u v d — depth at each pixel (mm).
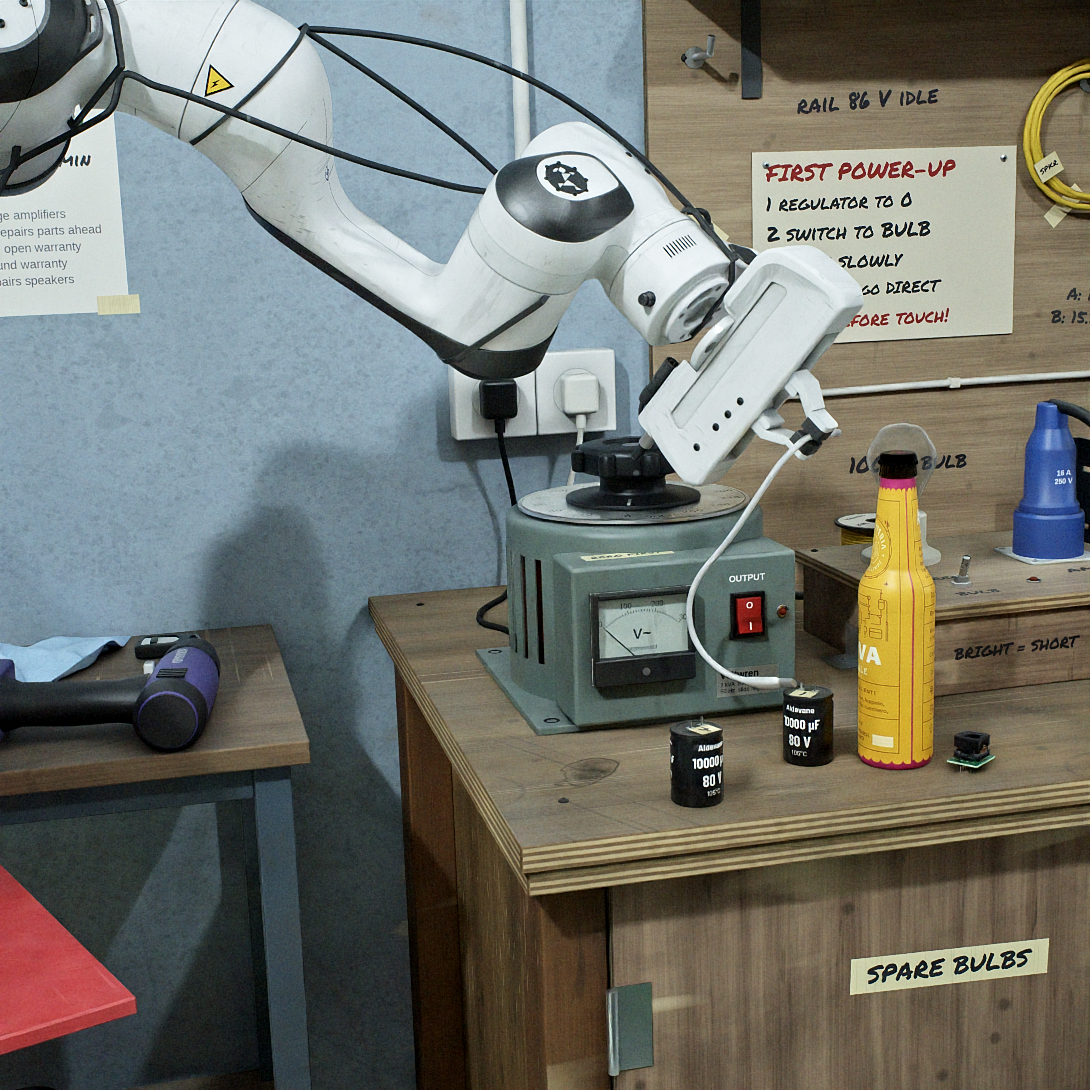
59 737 1410
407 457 1792
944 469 1923
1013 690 1381
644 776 1204
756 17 1768
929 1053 1225
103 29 1121
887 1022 1212
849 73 1807
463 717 1358
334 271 1247
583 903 1143
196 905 1830
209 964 1847
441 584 1827
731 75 1777
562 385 1764
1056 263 1907
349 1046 1904
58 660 1599
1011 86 1854
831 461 1888
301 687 1812
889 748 1194
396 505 1799
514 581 1396
